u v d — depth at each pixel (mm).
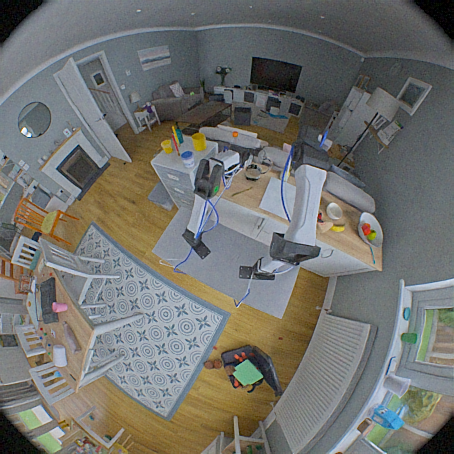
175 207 1716
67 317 500
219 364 981
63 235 1514
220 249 735
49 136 879
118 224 1611
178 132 892
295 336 1118
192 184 906
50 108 638
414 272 409
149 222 1627
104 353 917
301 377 751
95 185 1938
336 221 770
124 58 1110
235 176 894
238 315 1229
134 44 999
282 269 692
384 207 851
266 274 564
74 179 1633
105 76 1826
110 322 730
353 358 476
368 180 1163
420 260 387
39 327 379
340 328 754
